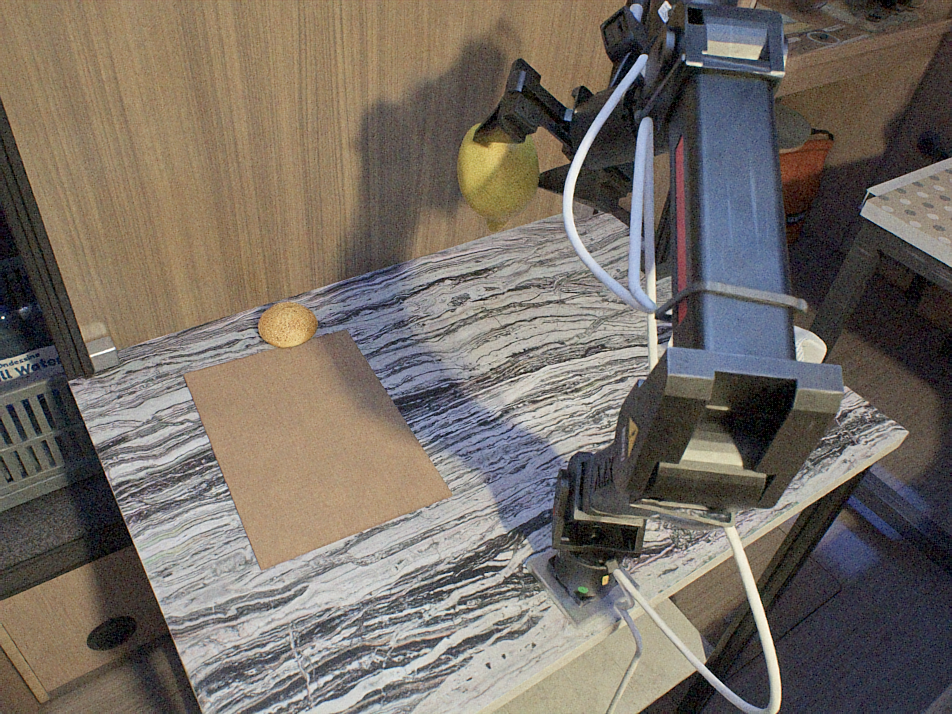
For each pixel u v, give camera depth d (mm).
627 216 2079
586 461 656
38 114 735
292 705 648
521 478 848
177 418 872
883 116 2575
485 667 686
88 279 867
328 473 827
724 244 400
